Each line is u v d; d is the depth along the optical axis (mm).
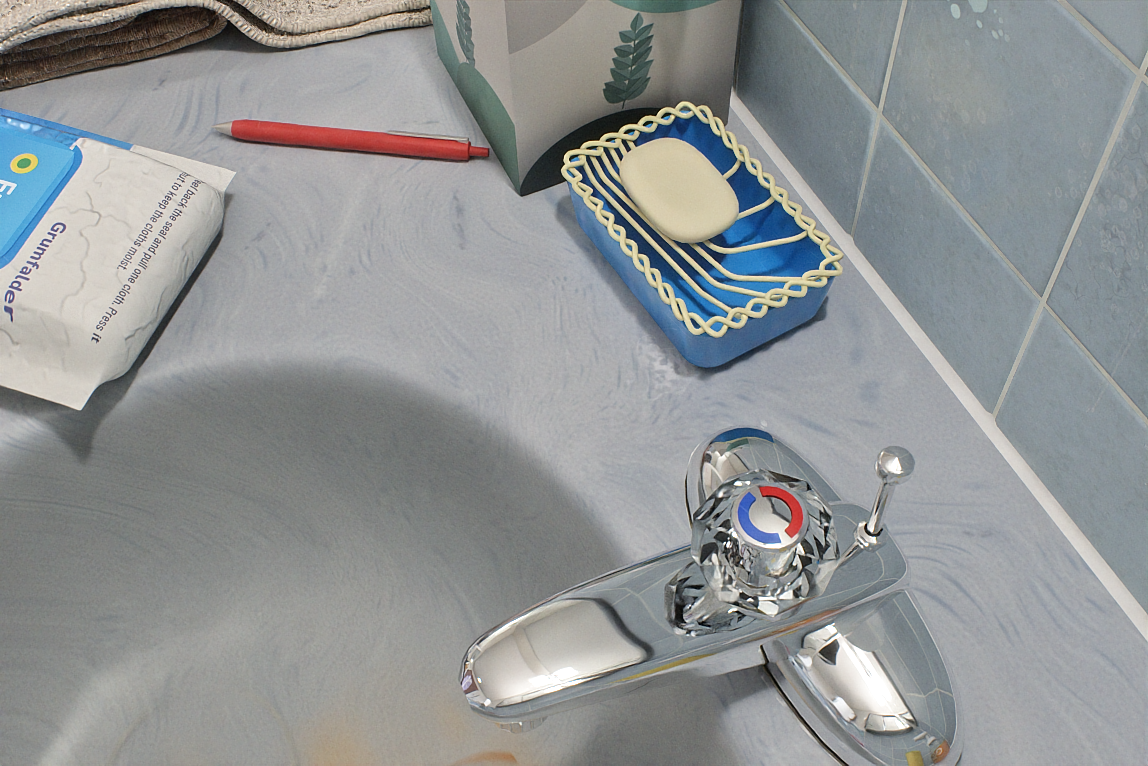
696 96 628
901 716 455
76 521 603
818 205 621
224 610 650
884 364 571
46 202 565
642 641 432
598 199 579
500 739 618
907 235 557
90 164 579
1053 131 442
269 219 626
